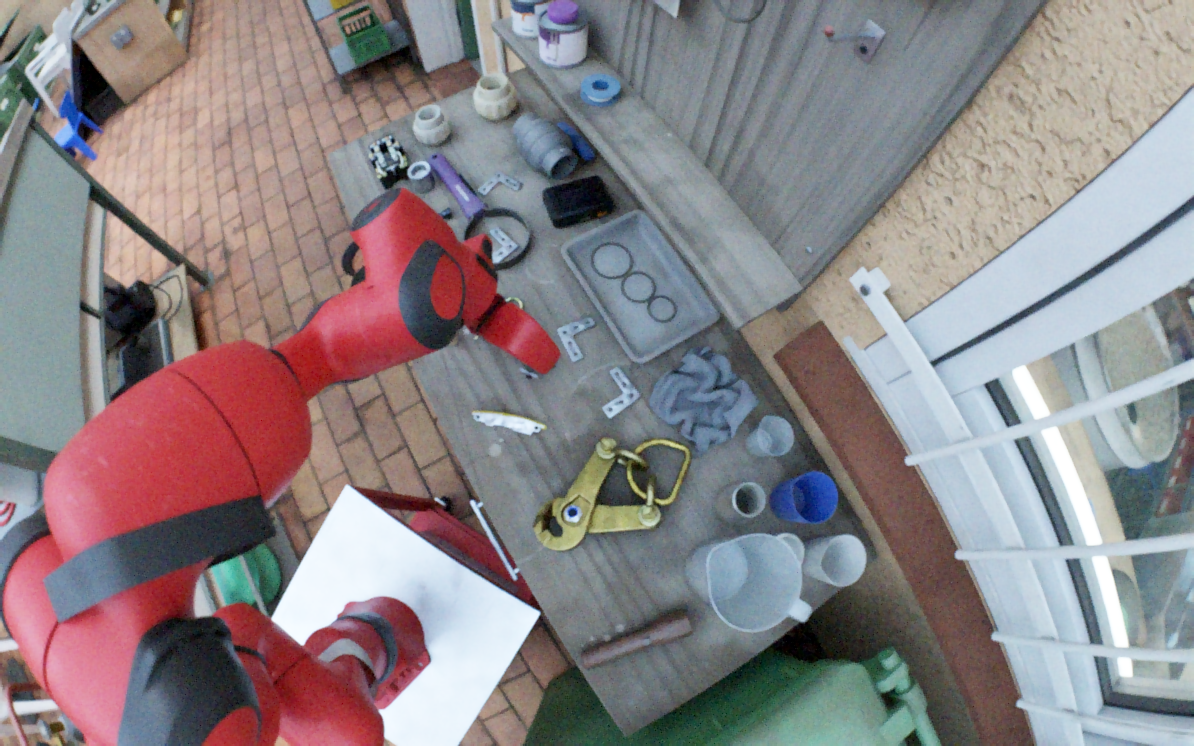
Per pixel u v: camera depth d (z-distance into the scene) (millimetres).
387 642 606
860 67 305
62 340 713
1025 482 367
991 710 422
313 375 413
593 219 819
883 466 526
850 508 680
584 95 616
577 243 774
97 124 2098
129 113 2099
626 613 628
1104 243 197
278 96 2048
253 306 1662
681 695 591
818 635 1074
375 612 668
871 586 721
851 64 311
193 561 168
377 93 2032
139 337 1267
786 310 621
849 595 817
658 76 559
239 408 219
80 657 117
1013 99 215
